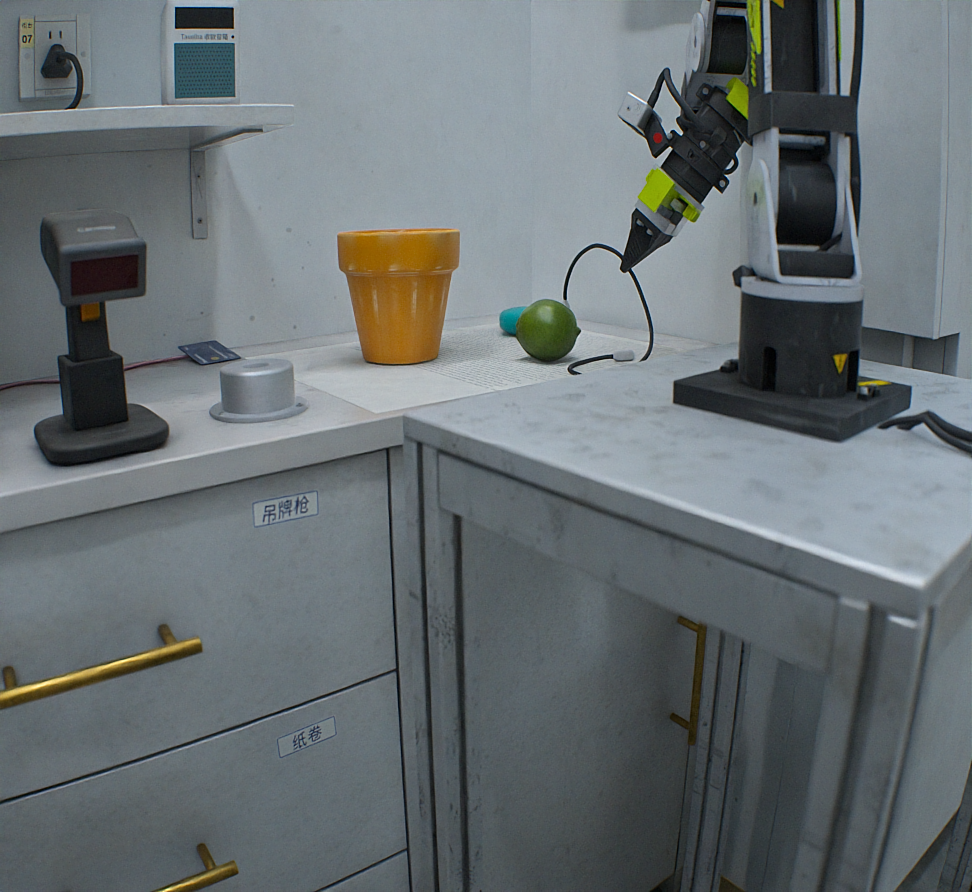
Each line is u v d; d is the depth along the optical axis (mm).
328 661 699
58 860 566
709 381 592
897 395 555
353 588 702
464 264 1244
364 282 865
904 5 695
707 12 725
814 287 529
